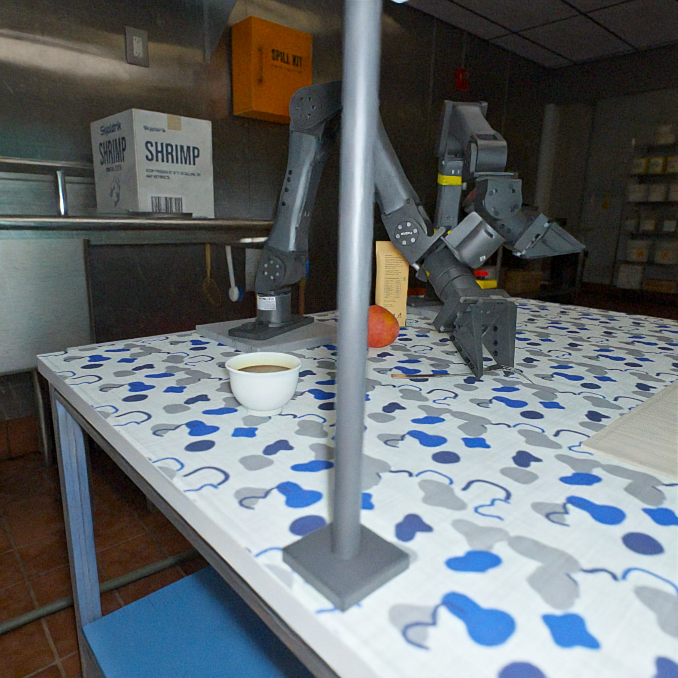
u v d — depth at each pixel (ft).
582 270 19.188
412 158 14.416
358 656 0.847
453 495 1.339
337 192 9.016
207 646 2.720
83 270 4.256
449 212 3.737
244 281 8.084
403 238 2.488
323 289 9.231
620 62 16.590
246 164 7.712
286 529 1.176
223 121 7.333
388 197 2.507
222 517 1.217
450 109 3.348
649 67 16.002
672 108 19.186
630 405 2.038
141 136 5.014
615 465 1.527
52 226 3.960
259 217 8.043
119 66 6.287
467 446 1.632
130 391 2.062
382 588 0.996
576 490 1.379
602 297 21.293
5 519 5.038
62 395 2.439
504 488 1.380
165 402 1.951
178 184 5.368
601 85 17.110
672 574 1.056
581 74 17.536
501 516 1.249
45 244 4.032
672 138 18.494
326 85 2.469
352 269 0.883
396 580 1.019
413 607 0.949
